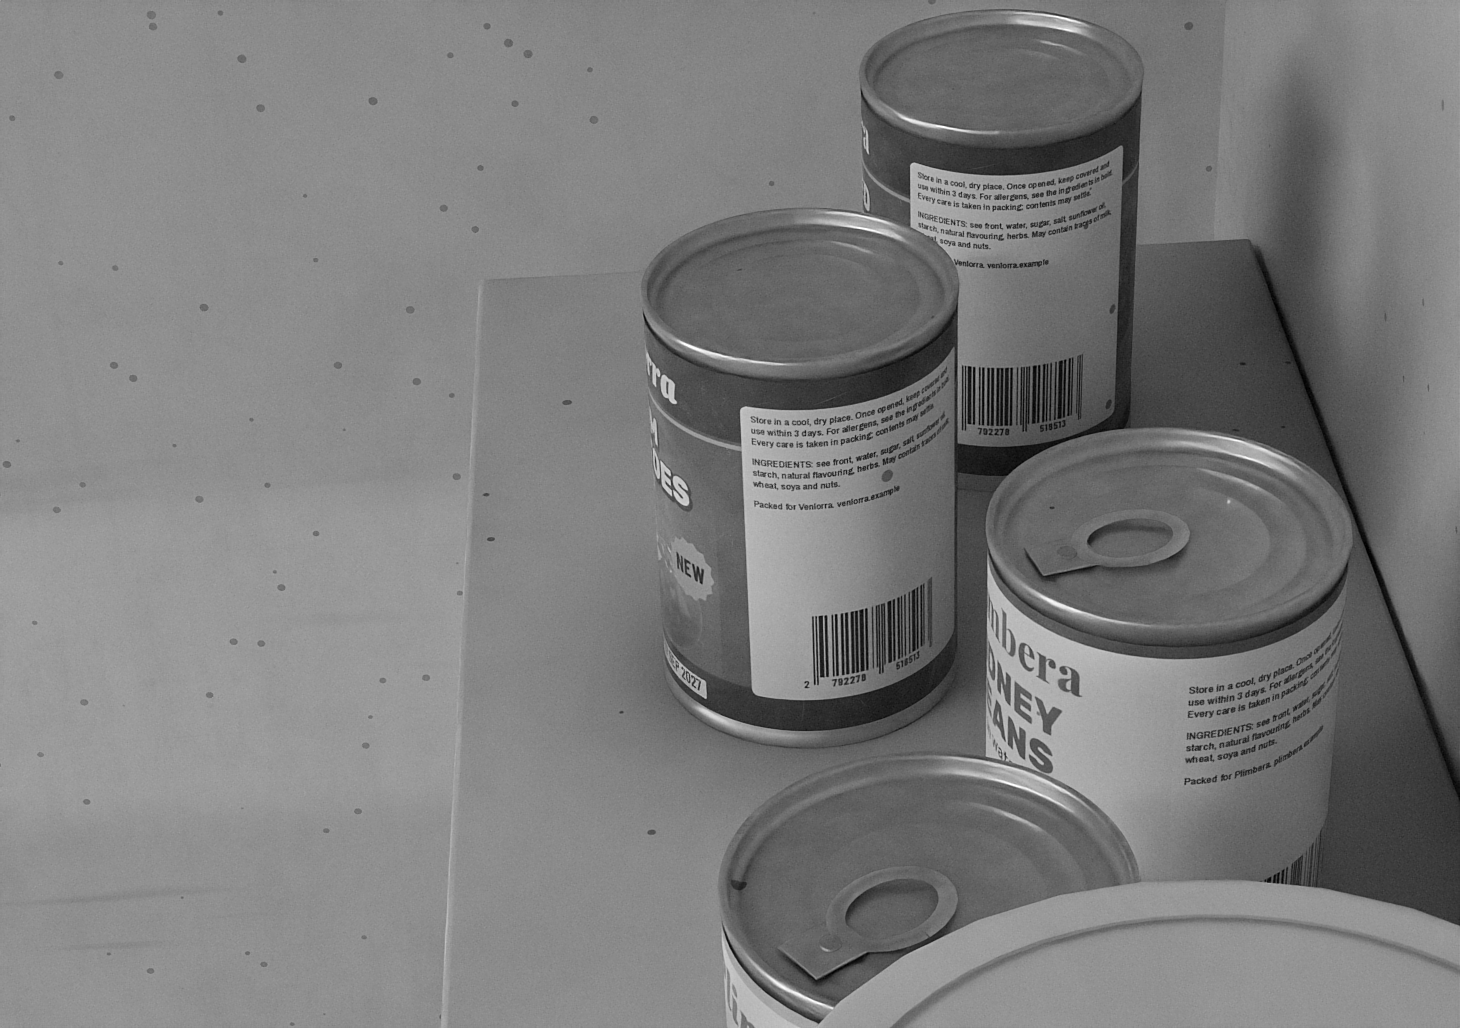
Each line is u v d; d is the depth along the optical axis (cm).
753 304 74.7
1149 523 66.3
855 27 101.7
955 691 79.5
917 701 78.3
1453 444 74.8
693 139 103.7
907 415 73.5
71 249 105.0
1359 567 83.3
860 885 56.6
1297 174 91.7
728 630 76.5
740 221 77.6
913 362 72.9
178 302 106.2
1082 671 64.0
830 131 103.7
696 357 72.6
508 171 104.0
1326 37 86.7
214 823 118.5
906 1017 36.7
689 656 78.1
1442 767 76.2
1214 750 64.4
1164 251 98.0
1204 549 65.4
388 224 104.9
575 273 106.2
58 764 116.7
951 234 82.9
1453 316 74.2
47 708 115.3
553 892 73.6
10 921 120.7
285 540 111.7
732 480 73.9
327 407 108.7
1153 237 106.4
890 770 59.6
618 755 77.8
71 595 112.6
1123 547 65.6
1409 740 77.1
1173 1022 36.4
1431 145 75.4
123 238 104.8
